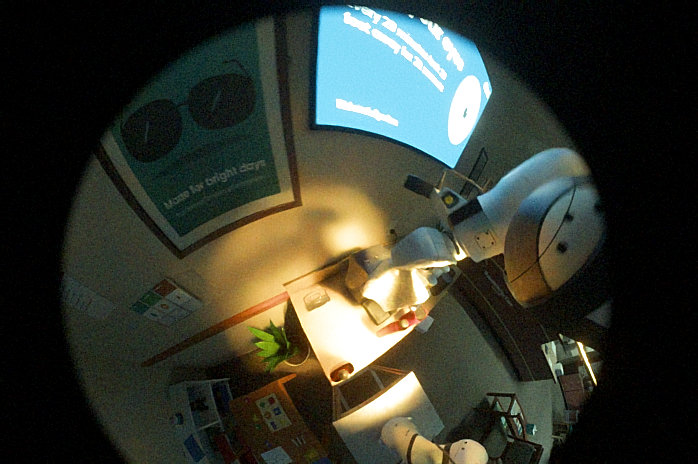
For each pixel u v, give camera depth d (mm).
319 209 417
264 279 535
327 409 939
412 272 260
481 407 671
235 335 745
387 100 127
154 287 192
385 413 367
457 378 1001
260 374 1089
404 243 166
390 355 1265
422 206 707
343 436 314
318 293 640
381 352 527
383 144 287
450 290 1785
